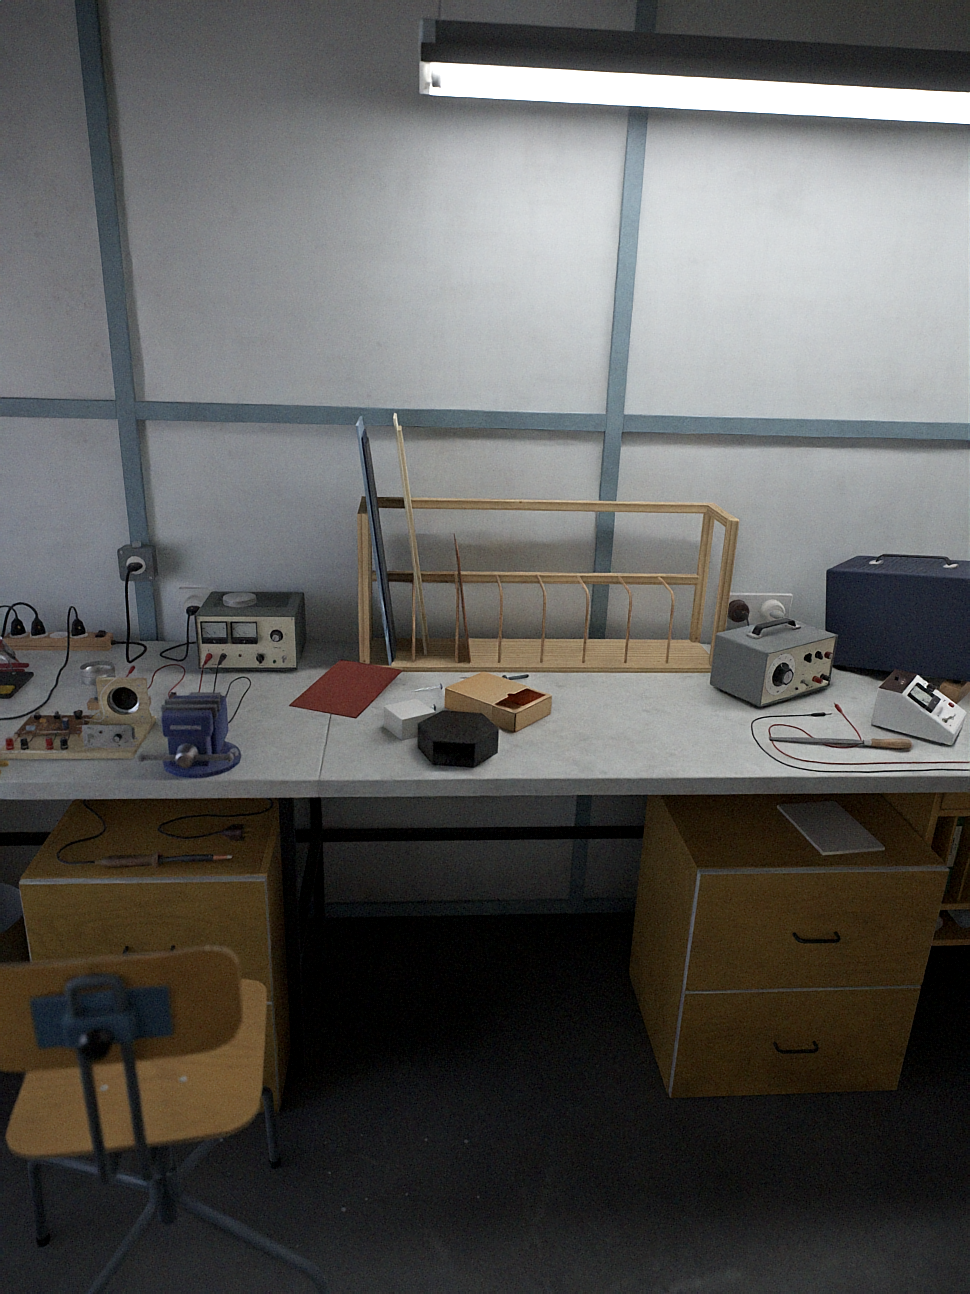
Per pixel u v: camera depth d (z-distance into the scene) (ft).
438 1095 7.305
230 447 7.724
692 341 7.704
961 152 7.352
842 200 7.410
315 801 8.645
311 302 7.380
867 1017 7.192
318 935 9.082
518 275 7.425
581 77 5.806
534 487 8.033
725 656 7.320
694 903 6.727
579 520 8.165
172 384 7.517
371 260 7.306
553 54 5.518
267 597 7.794
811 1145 6.983
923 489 8.301
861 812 7.482
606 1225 6.319
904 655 7.612
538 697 6.945
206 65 6.767
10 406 7.425
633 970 8.520
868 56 5.768
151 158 6.948
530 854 9.331
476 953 8.912
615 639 8.417
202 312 7.346
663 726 6.825
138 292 7.261
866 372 7.901
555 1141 6.940
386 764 6.123
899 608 7.546
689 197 7.319
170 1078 4.918
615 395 7.747
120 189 7.004
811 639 7.297
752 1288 5.945
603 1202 6.481
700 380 7.820
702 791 6.144
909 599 7.478
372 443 7.800
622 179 7.238
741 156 7.244
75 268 7.169
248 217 7.135
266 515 7.944
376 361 7.573
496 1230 6.258
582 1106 7.251
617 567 8.342
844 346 7.811
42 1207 5.949
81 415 7.489
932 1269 6.104
